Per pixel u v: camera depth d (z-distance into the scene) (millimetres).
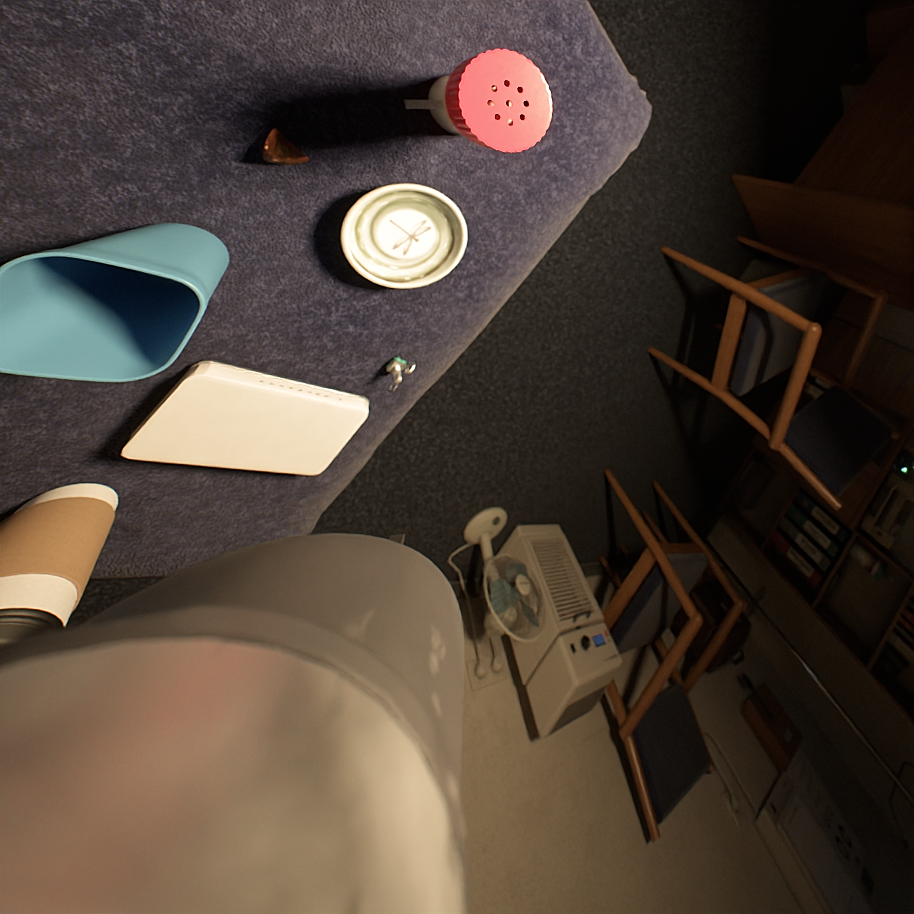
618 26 1048
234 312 266
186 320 213
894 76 1402
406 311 340
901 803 1790
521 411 1324
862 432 1227
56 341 174
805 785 1609
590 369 1470
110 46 199
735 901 1115
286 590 57
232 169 242
